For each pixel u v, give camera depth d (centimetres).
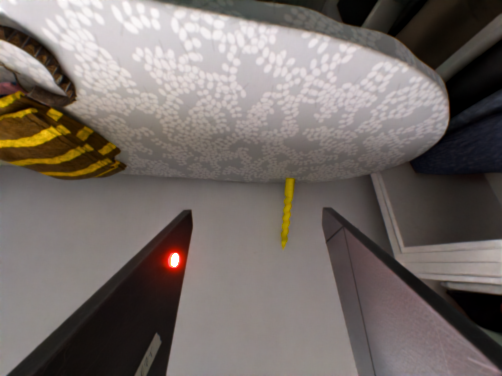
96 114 27.5
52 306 36.7
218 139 32.9
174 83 22.7
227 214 49.2
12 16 16.5
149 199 47.6
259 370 37.8
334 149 35.5
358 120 28.3
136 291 5.5
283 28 17.4
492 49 33.1
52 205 43.6
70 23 17.0
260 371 37.8
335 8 83.1
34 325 35.2
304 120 28.4
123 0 15.5
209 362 37.1
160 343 6.6
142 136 32.2
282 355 39.4
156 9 16.0
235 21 16.9
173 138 32.7
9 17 16.6
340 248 7.8
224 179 48.5
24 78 22.2
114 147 34.5
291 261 47.2
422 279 40.6
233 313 40.9
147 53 19.4
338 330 42.8
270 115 27.5
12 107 21.6
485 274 30.1
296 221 51.5
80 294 38.1
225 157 38.5
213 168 42.9
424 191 50.3
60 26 17.2
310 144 34.1
